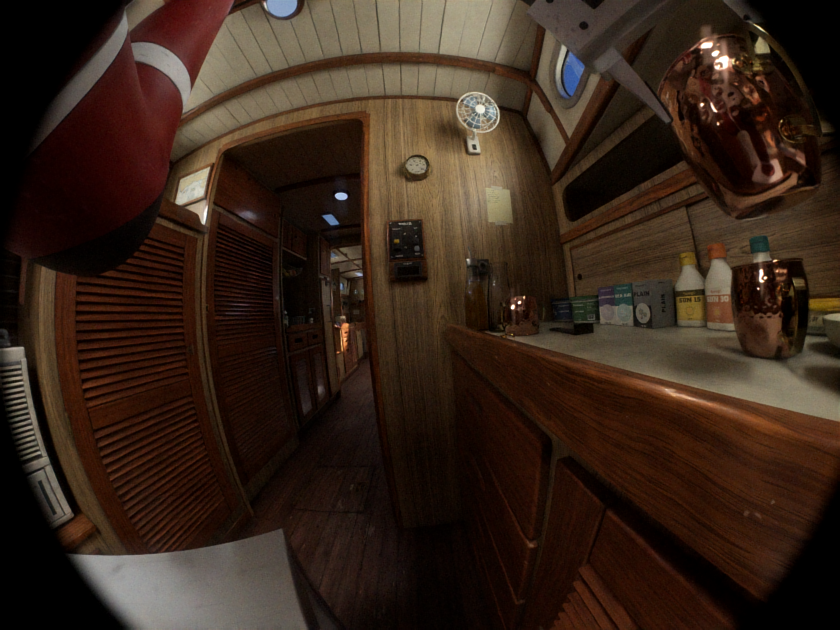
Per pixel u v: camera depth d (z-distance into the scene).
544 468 0.181
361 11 0.349
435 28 0.437
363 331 4.509
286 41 0.381
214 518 0.438
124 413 0.263
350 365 3.238
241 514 0.584
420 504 0.715
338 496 0.878
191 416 0.517
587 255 0.667
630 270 0.500
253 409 0.948
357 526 0.702
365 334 4.512
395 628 0.290
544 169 0.797
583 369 0.112
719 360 0.124
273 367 1.192
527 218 0.781
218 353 0.768
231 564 0.078
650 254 0.428
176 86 0.073
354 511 0.788
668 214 0.355
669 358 0.171
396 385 0.720
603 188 0.771
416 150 0.746
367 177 0.718
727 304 0.196
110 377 0.245
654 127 0.372
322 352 1.976
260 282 1.132
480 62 0.558
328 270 2.279
